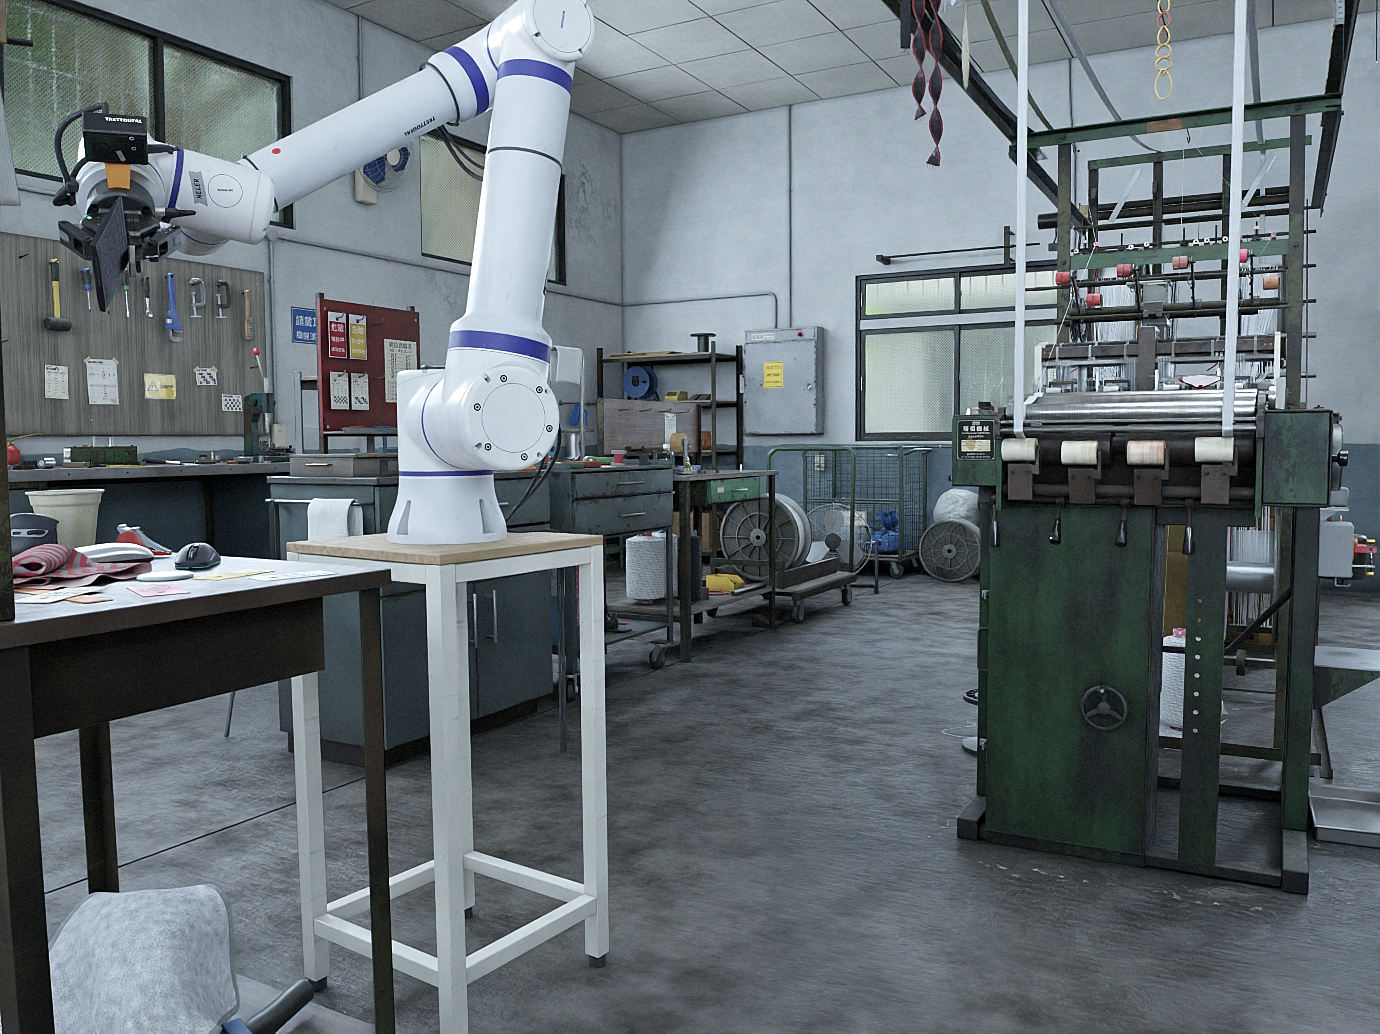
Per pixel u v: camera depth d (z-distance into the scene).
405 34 6.517
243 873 2.309
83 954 1.186
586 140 8.303
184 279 5.249
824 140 7.877
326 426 3.306
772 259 8.145
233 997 1.272
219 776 2.993
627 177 8.730
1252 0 2.294
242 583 1.092
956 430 2.349
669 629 4.397
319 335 3.276
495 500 1.800
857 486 7.928
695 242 8.461
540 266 1.614
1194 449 2.134
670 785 2.907
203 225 1.381
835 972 1.867
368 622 1.204
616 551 7.772
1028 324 7.303
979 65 7.130
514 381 1.566
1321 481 2.009
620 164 8.737
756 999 1.777
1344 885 2.188
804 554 5.693
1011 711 2.413
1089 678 2.325
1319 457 2.008
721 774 3.001
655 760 3.138
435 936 2.013
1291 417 2.027
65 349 4.732
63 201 1.269
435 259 6.866
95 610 0.915
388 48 6.441
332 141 1.572
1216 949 1.924
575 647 3.809
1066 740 2.357
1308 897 2.134
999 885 2.227
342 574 1.164
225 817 2.660
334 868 2.339
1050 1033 1.659
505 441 1.563
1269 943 1.941
